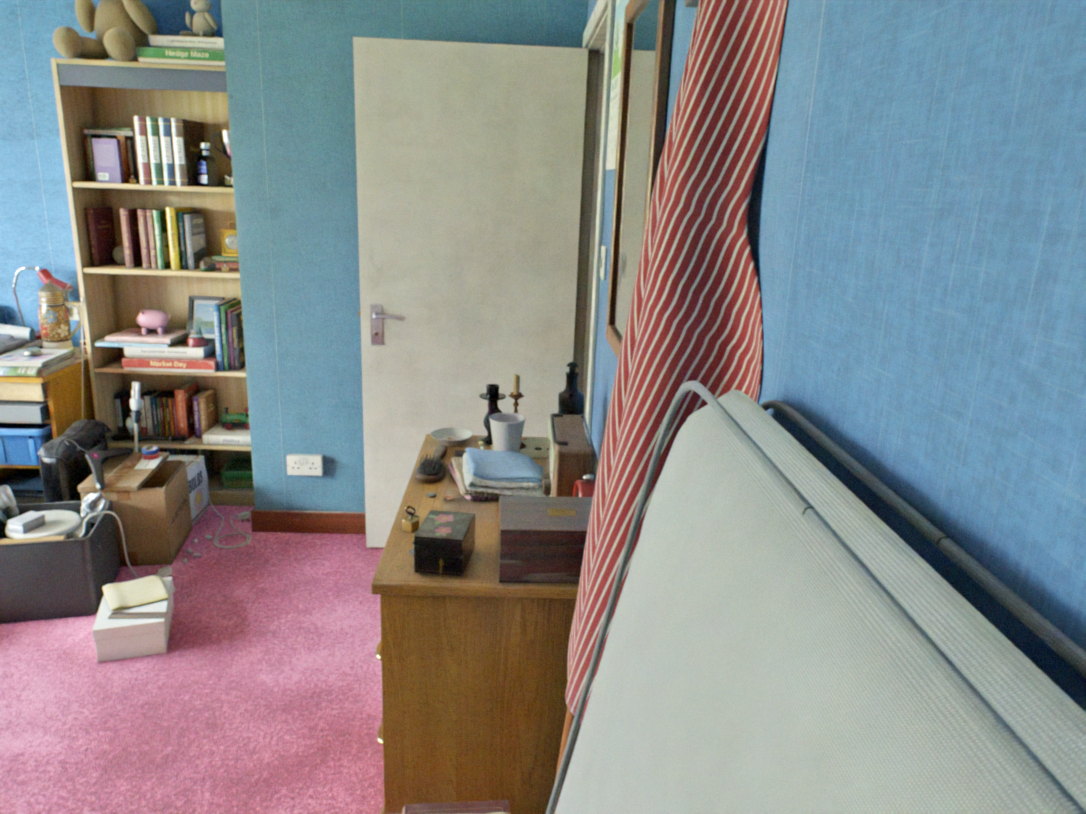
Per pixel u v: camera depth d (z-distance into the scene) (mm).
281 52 3019
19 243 3703
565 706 1453
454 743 1469
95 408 3632
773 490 504
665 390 837
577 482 1561
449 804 1352
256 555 3324
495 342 3196
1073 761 257
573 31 3023
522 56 2914
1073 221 343
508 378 3240
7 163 3607
